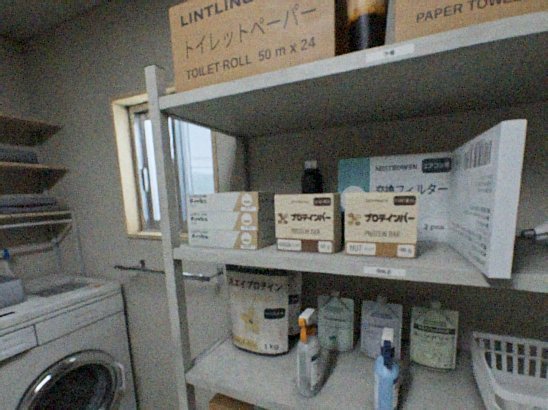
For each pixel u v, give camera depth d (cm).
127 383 158.5
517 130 39.5
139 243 146.8
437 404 67.6
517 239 74.2
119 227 151.3
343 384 75.8
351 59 50.5
